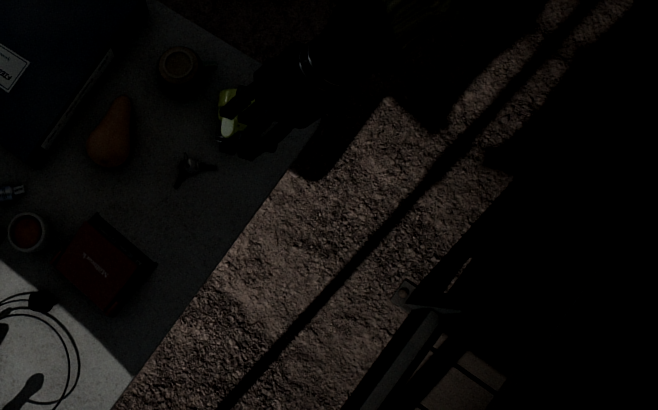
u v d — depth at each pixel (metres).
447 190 1.497
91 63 0.915
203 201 0.898
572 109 1.470
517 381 0.715
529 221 1.335
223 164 0.902
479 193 1.480
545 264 1.284
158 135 0.934
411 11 0.547
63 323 0.909
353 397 1.453
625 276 0.711
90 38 0.926
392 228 1.508
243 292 1.558
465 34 1.561
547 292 1.302
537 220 1.305
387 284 1.486
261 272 1.557
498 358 1.224
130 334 0.884
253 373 1.514
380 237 1.510
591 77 1.475
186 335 1.568
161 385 1.558
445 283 1.456
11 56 0.961
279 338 1.517
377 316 1.477
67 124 0.964
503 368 1.219
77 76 0.917
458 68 1.548
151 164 0.927
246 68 0.924
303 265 1.538
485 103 1.517
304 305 1.519
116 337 0.887
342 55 0.609
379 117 1.568
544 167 1.371
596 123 1.452
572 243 1.212
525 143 1.479
